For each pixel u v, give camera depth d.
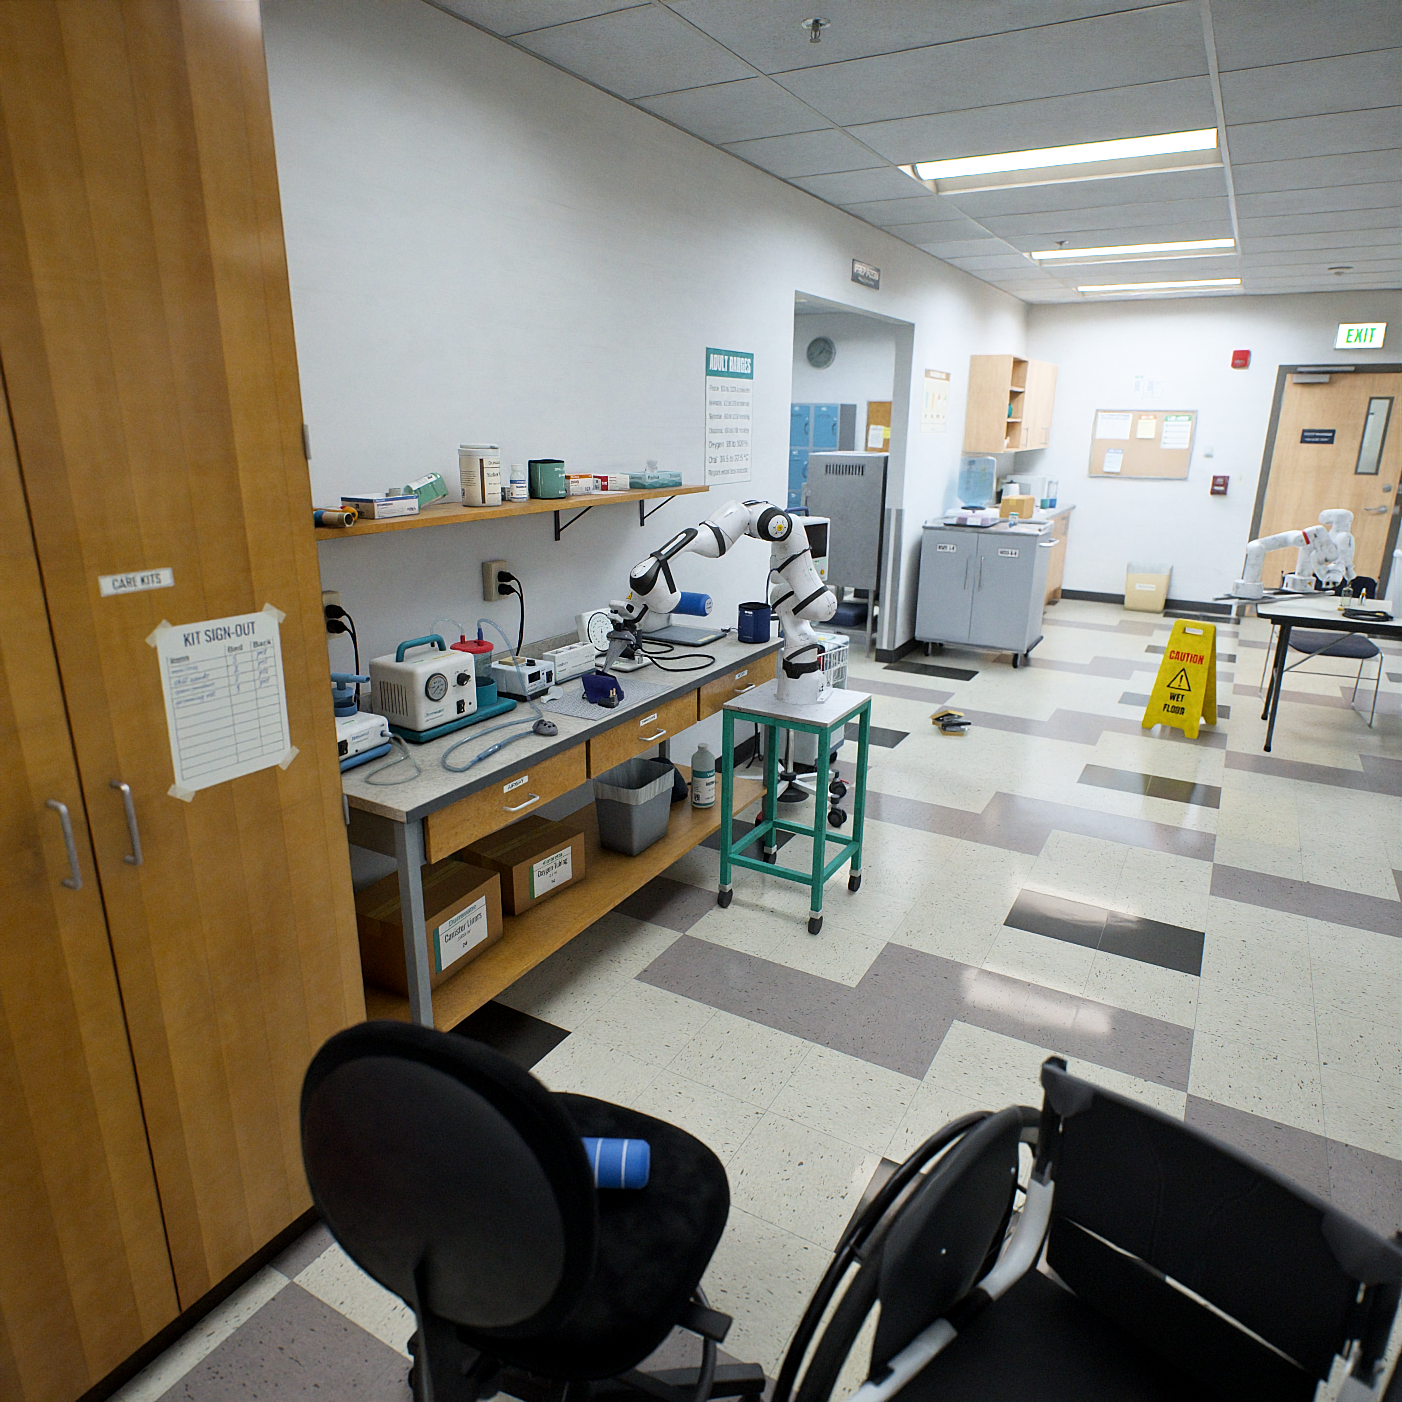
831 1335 1.159
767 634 3.504
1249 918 3.295
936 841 3.864
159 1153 1.610
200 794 1.577
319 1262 1.921
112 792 1.448
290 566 1.661
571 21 2.519
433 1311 1.125
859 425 9.699
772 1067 2.512
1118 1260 1.279
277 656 1.665
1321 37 2.563
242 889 1.674
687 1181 1.454
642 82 2.976
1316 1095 2.433
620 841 3.124
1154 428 8.369
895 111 3.226
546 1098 1.039
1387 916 3.319
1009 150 3.682
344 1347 1.747
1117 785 4.479
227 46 1.431
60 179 1.265
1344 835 3.967
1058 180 4.163
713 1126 2.301
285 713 1.697
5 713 1.304
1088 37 2.581
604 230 3.167
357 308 2.367
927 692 5.955
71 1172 1.482
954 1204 1.248
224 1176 1.732
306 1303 1.833
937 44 2.641
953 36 2.588
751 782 3.768
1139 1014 2.755
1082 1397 1.168
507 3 2.413
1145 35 2.563
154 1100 1.587
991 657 6.846
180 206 1.406
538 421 3.022
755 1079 2.466
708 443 3.969
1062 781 4.520
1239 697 5.930
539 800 2.401
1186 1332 1.224
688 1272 1.315
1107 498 8.706
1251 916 3.308
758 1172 2.163
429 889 2.484
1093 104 3.133
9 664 1.299
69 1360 1.525
